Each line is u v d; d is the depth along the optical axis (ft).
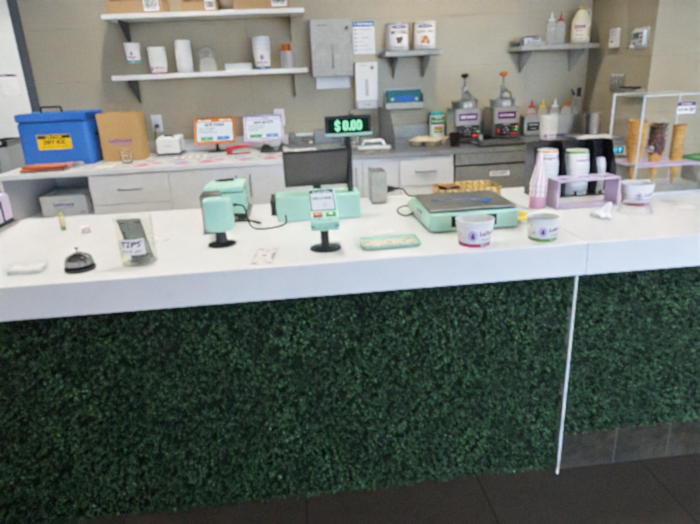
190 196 10.716
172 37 11.931
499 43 12.714
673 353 5.887
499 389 5.794
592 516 5.603
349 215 6.388
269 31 12.102
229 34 12.034
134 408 5.487
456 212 5.590
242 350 5.343
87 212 11.202
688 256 5.298
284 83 12.488
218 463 5.805
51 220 6.980
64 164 10.375
